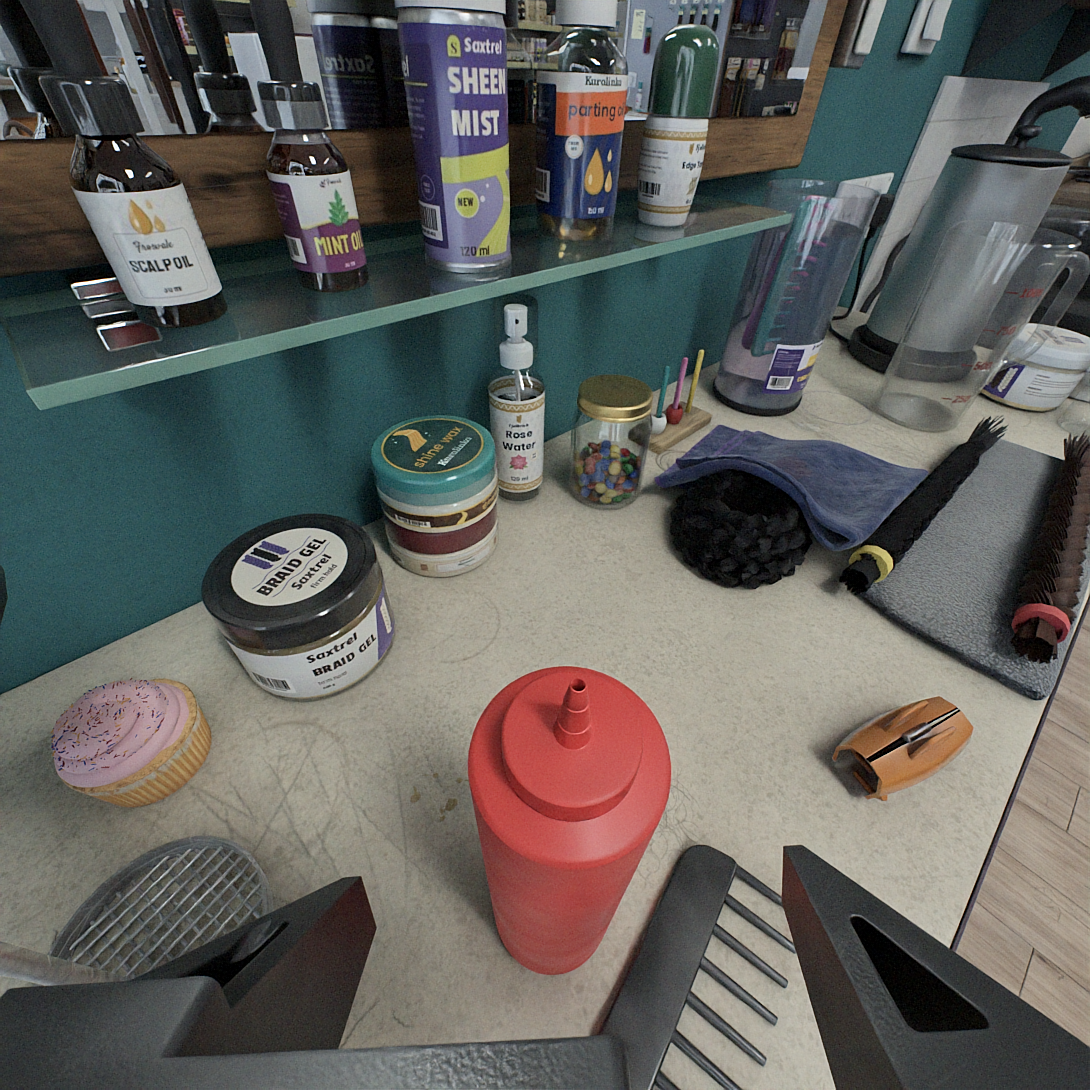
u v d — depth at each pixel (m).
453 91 0.229
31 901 0.239
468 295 0.264
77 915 0.226
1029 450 0.532
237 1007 0.074
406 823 0.269
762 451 0.520
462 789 0.282
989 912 0.930
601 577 0.403
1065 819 1.052
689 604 0.386
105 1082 0.060
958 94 0.781
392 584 0.390
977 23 0.723
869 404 0.633
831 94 0.577
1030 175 0.537
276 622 0.268
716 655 0.353
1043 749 1.162
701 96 0.326
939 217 0.607
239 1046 0.073
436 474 0.339
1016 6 0.700
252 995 0.077
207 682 0.325
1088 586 0.414
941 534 0.429
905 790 0.290
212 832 0.263
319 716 0.310
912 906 0.249
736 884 0.254
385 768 0.289
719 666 0.346
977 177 0.567
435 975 0.225
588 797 0.118
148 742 0.253
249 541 0.312
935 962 0.084
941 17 0.618
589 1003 0.220
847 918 0.092
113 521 0.311
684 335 0.628
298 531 0.320
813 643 0.363
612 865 0.121
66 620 0.322
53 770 0.282
